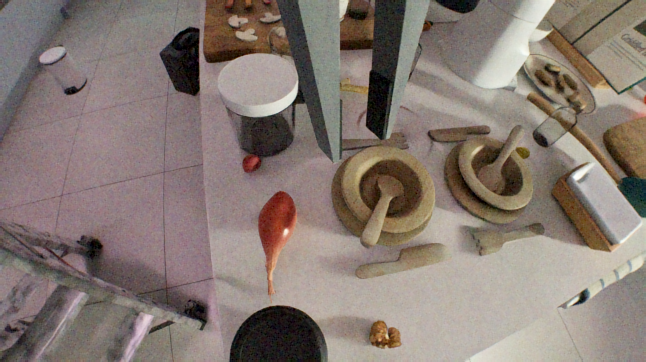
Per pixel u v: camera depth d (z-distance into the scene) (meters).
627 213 0.317
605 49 0.542
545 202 0.361
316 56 0.080
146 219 1.201
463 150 0.347
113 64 1.724
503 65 0.438
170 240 1.167
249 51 0.438
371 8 0.542
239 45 0.434
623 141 0.435
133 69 1.707
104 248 1.109
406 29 0.091
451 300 0.282
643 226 0.359
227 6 0.473
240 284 0.272
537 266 0.310
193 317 0.939
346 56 0.477
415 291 0.285
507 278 0.299
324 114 0.099
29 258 0.450
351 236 0.310
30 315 0.924
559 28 0.634
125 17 2.052
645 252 0.459
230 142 0.359
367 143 0.371
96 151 1.356
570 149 0.425
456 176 0.351
